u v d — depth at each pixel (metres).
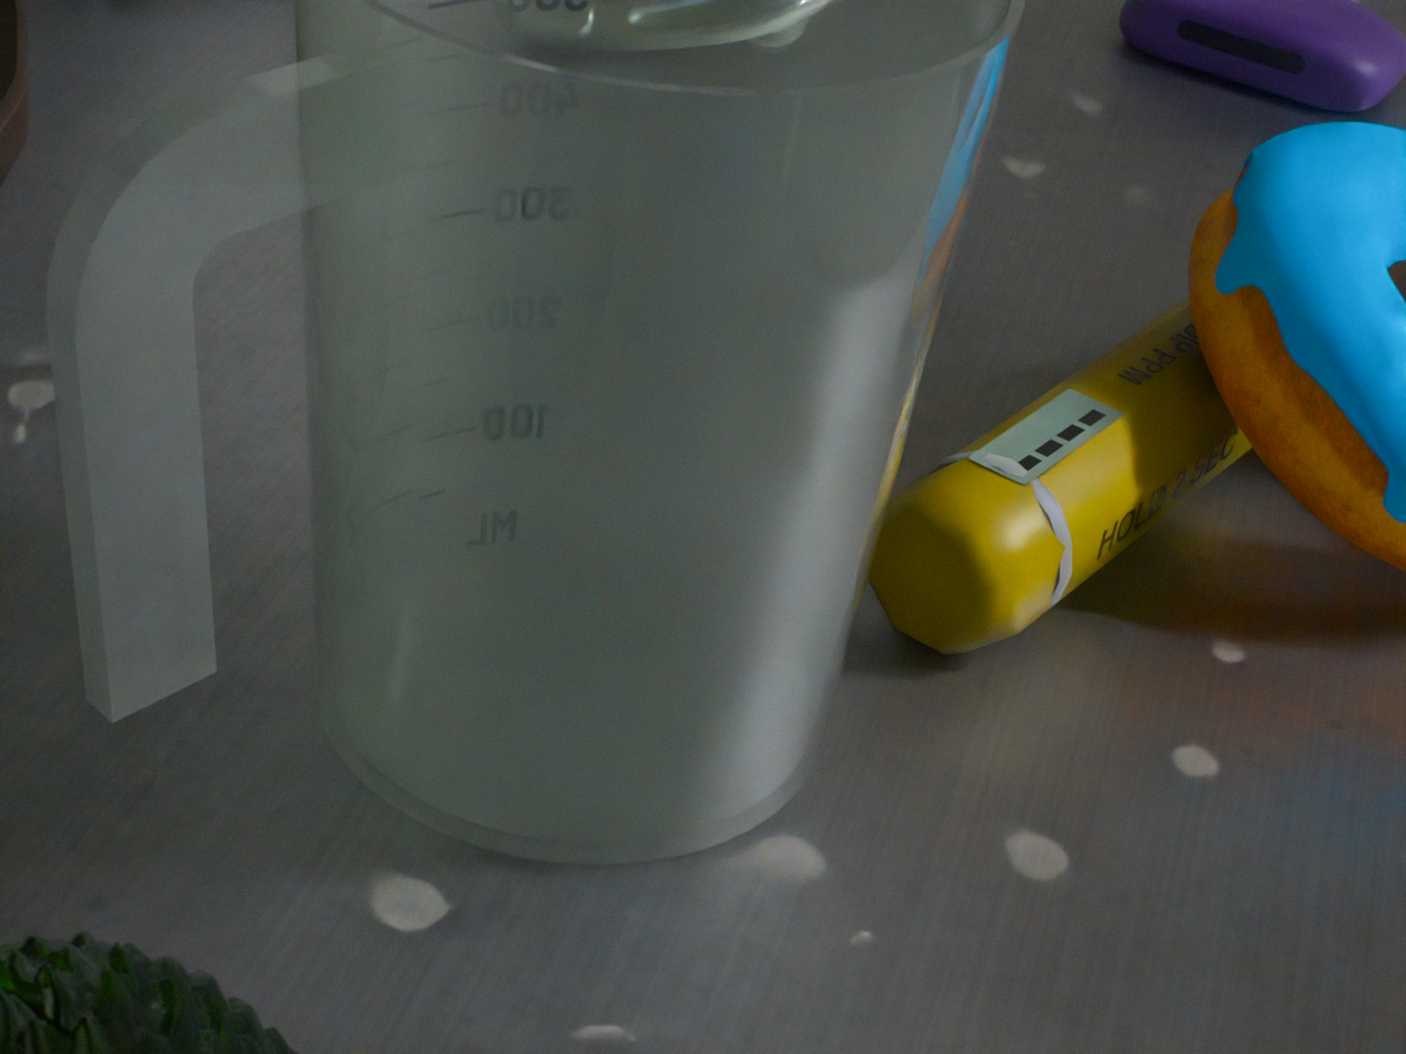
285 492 0.442
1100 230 0.570
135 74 0.576
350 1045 0.336
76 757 0.377
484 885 0.365
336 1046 0.335
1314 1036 0.360
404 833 0.372
